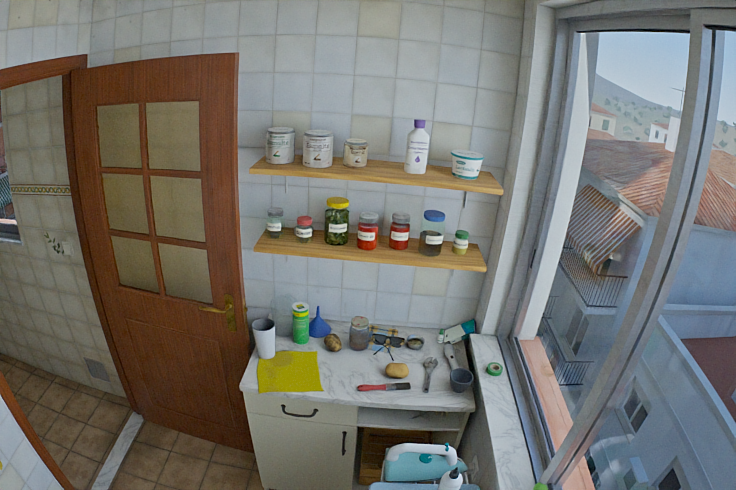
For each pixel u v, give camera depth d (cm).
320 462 172.6
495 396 141.9
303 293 189.5
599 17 94.5
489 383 148.1
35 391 216.6
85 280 195.8
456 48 141.2
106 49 142.9
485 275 180.0
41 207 177.8
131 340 190.8
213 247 159.0
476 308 188.5
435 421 164.7
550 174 140.7
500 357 162.1
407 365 169.4
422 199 167.7
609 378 82.3
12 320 218.4
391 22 138.4
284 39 142.6
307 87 150.6
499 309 170.5
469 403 150.6
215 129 138.5
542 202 146.4
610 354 83.4
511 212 152.0
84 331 212.8
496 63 142.5
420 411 169.2
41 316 212.2
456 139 156.4
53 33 114.3
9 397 107.3
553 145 137.0
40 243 187.8
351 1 135.4
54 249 188.7
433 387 158.2
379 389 155.1
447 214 169.8
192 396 201.1
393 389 155.4
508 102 148.6
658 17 66.7
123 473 182.7
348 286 186.6
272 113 155.5
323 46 143.5
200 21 139.2
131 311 182.1
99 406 223.0
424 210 169.6
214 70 129.3
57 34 117.0
